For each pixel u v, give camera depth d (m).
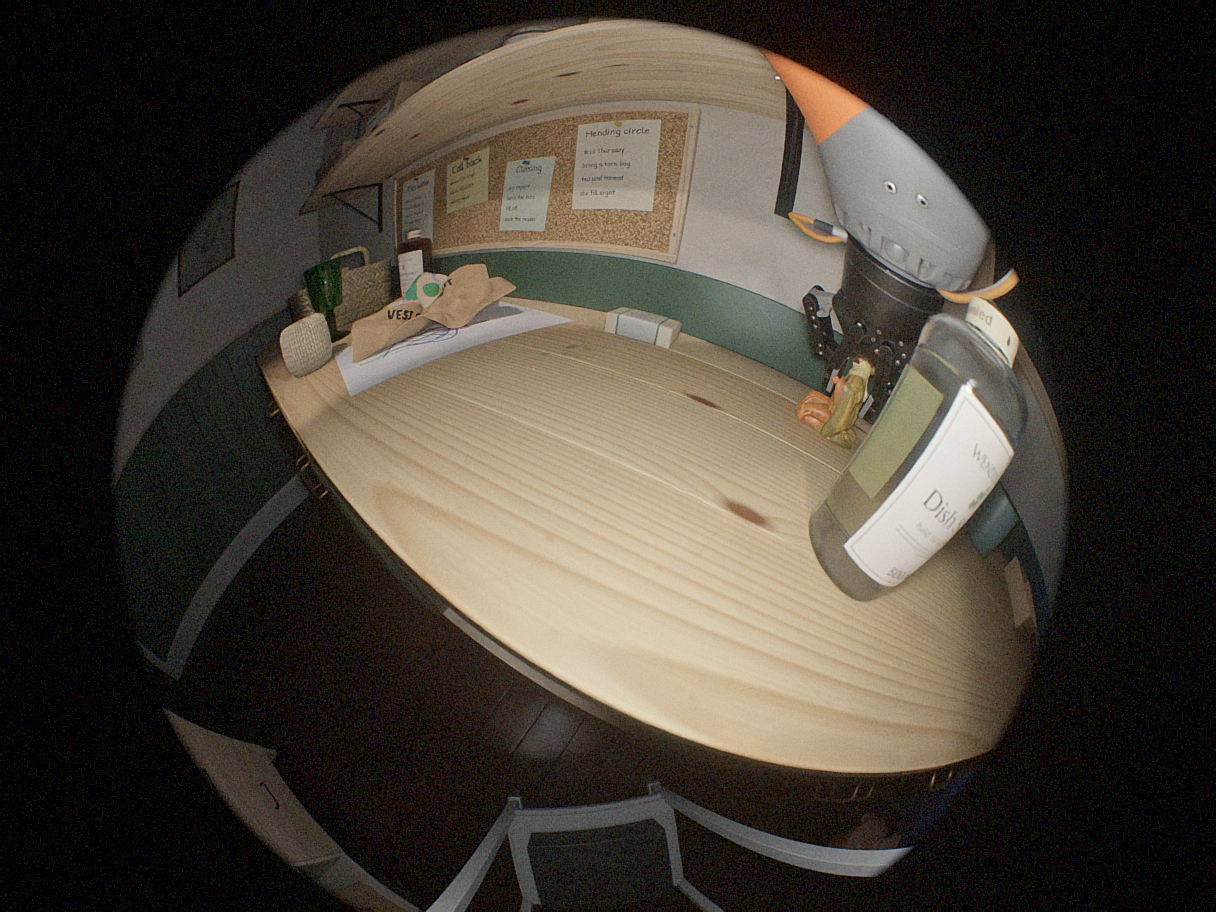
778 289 0.276
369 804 0.368
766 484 0.169
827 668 0.090
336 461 0.148
